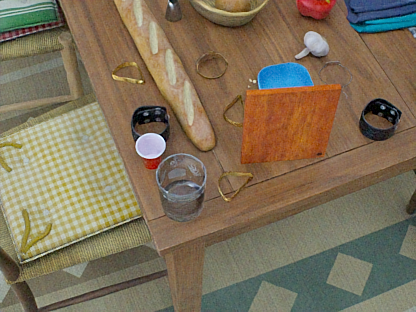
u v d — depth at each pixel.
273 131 1.232
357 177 1.299
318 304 1.951
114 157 1.630
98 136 1.663
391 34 1.486
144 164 1.293
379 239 2.059
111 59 1.436
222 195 1.264
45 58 2.402
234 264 2.014
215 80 1.411
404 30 1.494
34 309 1.668
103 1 1.523
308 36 1.410
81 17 1.498
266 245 2.046
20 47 1.845
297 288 1.977
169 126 1.324
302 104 1.174
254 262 2.018
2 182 1.592
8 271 1.461
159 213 1.254
